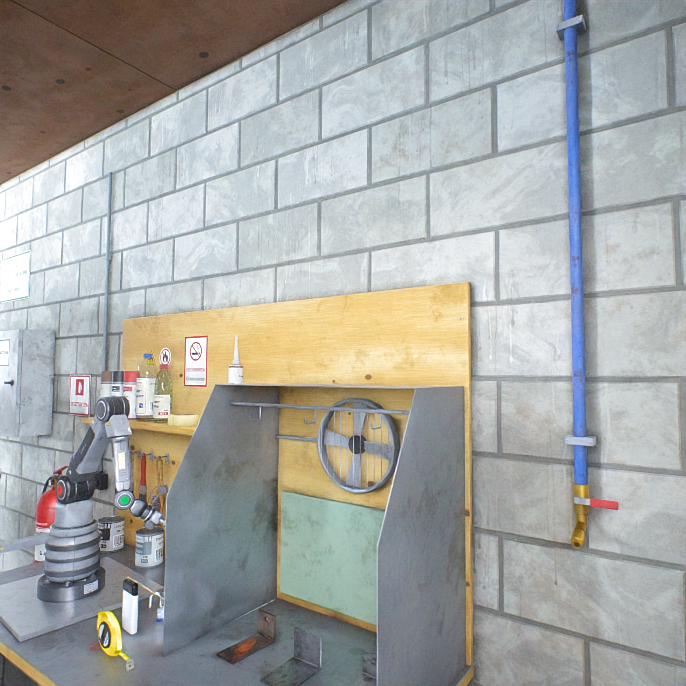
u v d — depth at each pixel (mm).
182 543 1374
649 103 1131
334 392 1574
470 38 1393
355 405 1504
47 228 2848
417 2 1498
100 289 2475
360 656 1322
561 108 1243
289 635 1428
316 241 1681
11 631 1425
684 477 1060
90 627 1464
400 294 1453
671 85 1111
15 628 1421
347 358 1552
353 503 1512
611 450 1142
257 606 1596
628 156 1150
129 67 2014
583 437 1136
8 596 1626
